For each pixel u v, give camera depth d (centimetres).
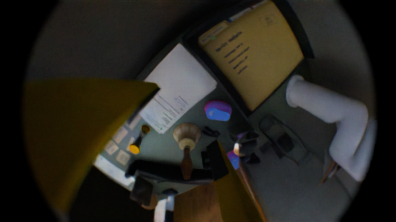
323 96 17.4
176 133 32.2
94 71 11.3
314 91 20.7
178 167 39.7
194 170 40.1
